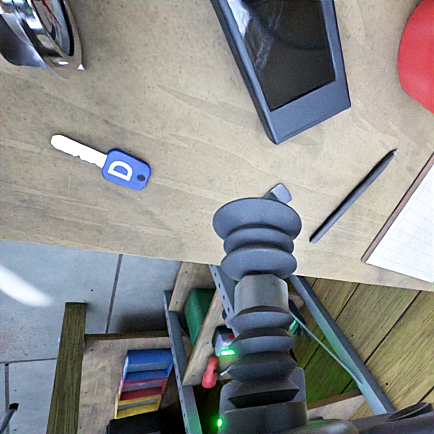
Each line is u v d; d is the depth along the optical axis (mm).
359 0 212
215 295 808
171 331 1131
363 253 404
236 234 70
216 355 868
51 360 1229
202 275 1179
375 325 776
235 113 218
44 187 189
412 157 336
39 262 981
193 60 187
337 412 726
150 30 169
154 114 194
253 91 198
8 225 192
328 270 389
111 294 1179
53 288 1055
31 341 1136
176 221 246
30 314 1071
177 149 213
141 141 200
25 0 107
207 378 958
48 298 1068
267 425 54
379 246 404
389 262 443
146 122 195
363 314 812
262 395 57
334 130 266
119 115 186
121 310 1247
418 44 222
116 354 1139
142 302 1273
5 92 157
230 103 212
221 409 168
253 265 70
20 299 1023
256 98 202
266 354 62
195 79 193
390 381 727
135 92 182
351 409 769
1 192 181
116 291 1182
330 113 233
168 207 236
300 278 1012
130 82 178
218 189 247
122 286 1181
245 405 58
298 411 58
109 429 1320
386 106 278
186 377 955
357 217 353
